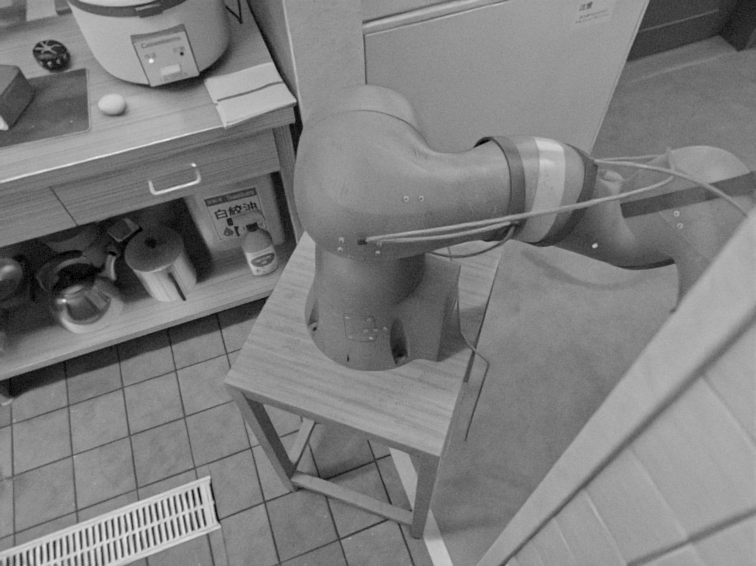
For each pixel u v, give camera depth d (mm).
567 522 505
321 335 976
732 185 687
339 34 1079
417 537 1461
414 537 1477
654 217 745
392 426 929
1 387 1666
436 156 680
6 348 1619
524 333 1805
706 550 320
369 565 1458
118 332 1640
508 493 1546
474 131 1612
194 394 1716
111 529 1516
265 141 1253
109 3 1065
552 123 1703
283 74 1351
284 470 1373
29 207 1174
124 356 1788
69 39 1338
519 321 1829
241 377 980
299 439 1496
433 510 1526
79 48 1319
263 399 982
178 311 1673
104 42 1146
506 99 1558
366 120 668
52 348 1616
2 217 1171
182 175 1246
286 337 1020
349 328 921
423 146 683
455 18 1299
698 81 2436
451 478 1569
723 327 244
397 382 970
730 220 688
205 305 1683
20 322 1664
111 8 1072
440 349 1001
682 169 712
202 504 1546
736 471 276
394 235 637
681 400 300
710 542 314
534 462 1589
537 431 1635
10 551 1492
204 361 1776
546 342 1787
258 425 1122
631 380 323
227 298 1694
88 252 1795
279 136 1274
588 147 1860
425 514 1236
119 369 1767
